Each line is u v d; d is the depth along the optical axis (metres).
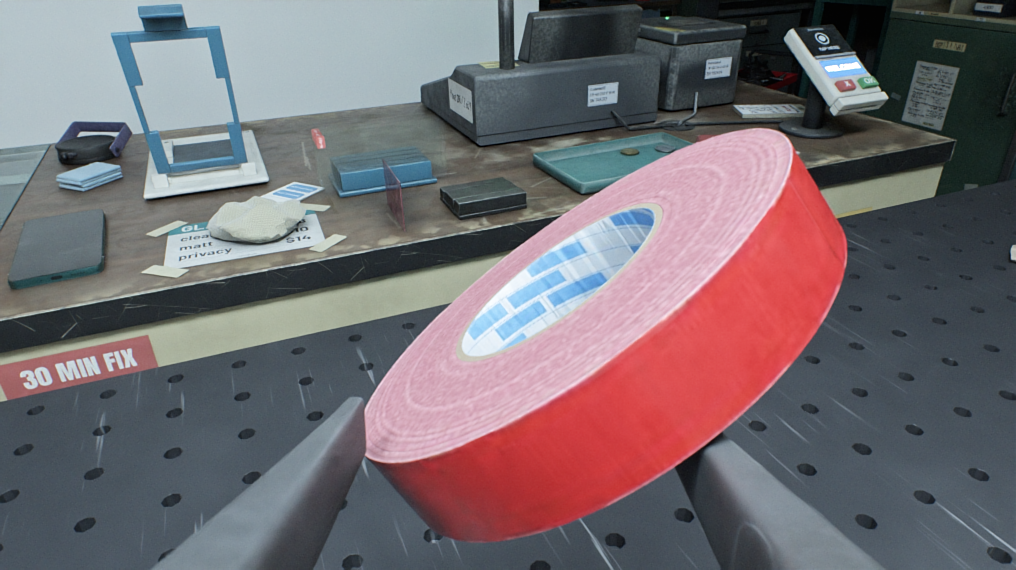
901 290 0.689
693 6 3.624
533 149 0.947
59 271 0.617
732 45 1.091
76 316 0.584
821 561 0.093
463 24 1.379
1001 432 0.500
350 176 0.790
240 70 1.250
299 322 0.676
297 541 0.111
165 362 0.639
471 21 1.383
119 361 0.621
